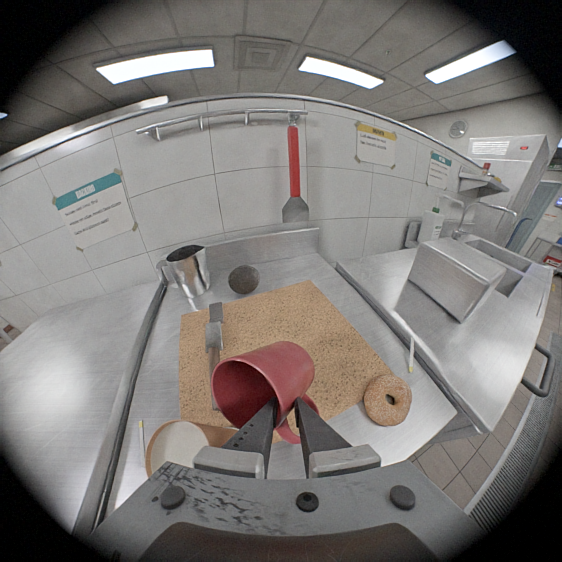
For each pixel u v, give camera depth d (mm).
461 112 1235
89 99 804
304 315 385
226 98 307
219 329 326
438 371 207
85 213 333
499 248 735
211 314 389
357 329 340
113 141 268
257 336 343
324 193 557
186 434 96
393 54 760
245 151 418
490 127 1010
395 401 193
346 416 199
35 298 371
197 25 527
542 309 247
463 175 607
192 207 468
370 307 390
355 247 729
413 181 602
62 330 289
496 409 120
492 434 430
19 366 171
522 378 136
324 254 705
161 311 415
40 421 110
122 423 168
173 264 389
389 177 569
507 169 822
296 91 1729
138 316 355
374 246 758
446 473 387
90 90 714
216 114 307
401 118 2139
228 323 375
